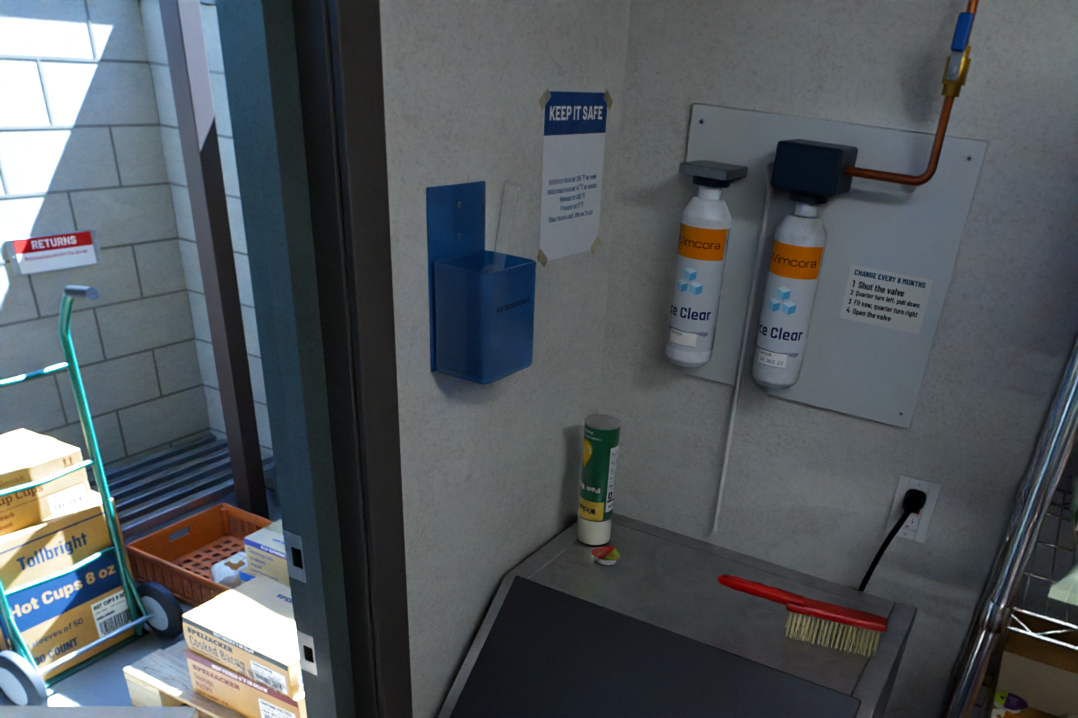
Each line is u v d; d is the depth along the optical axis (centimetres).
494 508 148.5
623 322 162.0
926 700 167.5
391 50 97.4
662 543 167.9
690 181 144.4
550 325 146.4
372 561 121.3
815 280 136.1
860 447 151.9
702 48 135.8
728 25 132.8
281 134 92.8
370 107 95.4
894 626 150.4
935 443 145.8
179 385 361.8
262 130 92.7
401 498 122.0
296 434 110.5
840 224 136.8
